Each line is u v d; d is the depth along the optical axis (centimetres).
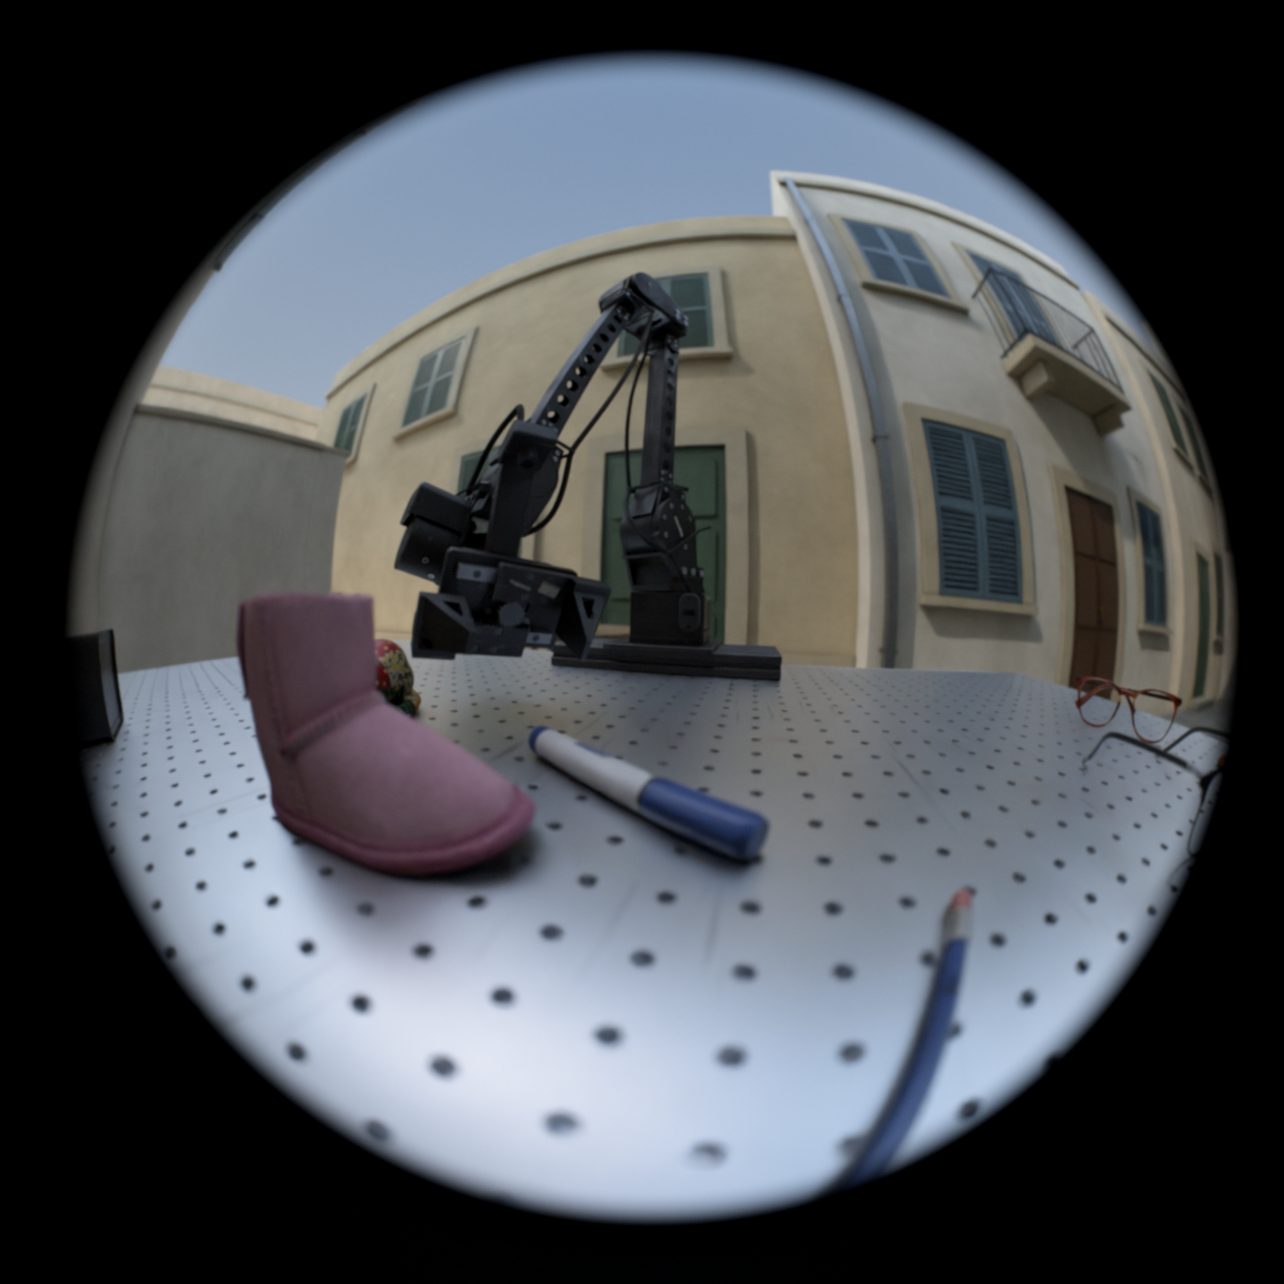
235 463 96.0
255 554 127.1
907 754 18.6
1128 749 8.8
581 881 10.0
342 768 8.3
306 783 8.0
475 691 33.6
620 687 38.6
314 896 5.6
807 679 43.8
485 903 8.3
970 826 10.0
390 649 23.7
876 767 17.4
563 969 6.1
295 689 7.8
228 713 15.3
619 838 12.6
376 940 5.3
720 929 7.7
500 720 25.5
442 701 29.0
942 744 19.2
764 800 15.2
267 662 7.2
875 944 6.0
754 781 17.2
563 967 6.2
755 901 8.8
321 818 8.1
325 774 8.1
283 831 7.6
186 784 5.9
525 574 24.5
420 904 7.2
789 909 8.2
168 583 64.3
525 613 26.1
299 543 160.6
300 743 7.8
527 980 5.6
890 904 7.4
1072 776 10.0
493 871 9.6
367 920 5.8
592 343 35.6
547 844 11.6
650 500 45.1
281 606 7.4
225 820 6.0
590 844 11.9
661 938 7.5
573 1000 5.2
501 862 10.2
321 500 172.0
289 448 134.0
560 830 12.6
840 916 7.5
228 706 16.6
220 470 86.4
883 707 29.5
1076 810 7.3
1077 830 6.2
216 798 6.7
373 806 8.4
